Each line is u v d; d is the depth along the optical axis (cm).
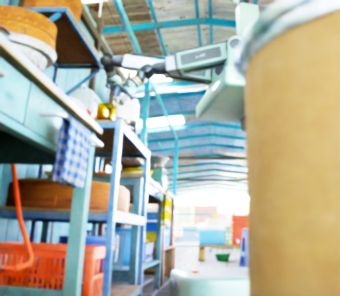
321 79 37.5
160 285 319.6
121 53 584.5
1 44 82.1
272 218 38.5
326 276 31.7
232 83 171.5
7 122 89.4
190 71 193.2
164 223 288.7
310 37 39.7
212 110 205.3
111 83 225.3
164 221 289.2
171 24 501.2
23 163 146.8
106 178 237.8
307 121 37.4
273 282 36.5
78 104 189.6
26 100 99.0
